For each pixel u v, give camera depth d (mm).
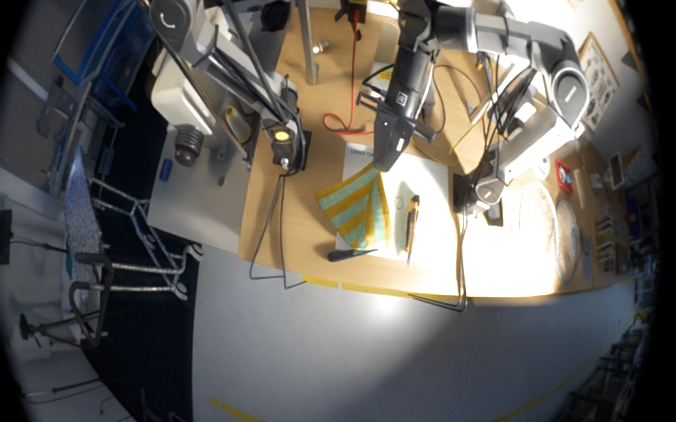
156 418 1091
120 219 1502
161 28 160
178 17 158
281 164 528
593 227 439
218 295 1354
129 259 1422
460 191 483
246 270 1381
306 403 1201
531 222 474
